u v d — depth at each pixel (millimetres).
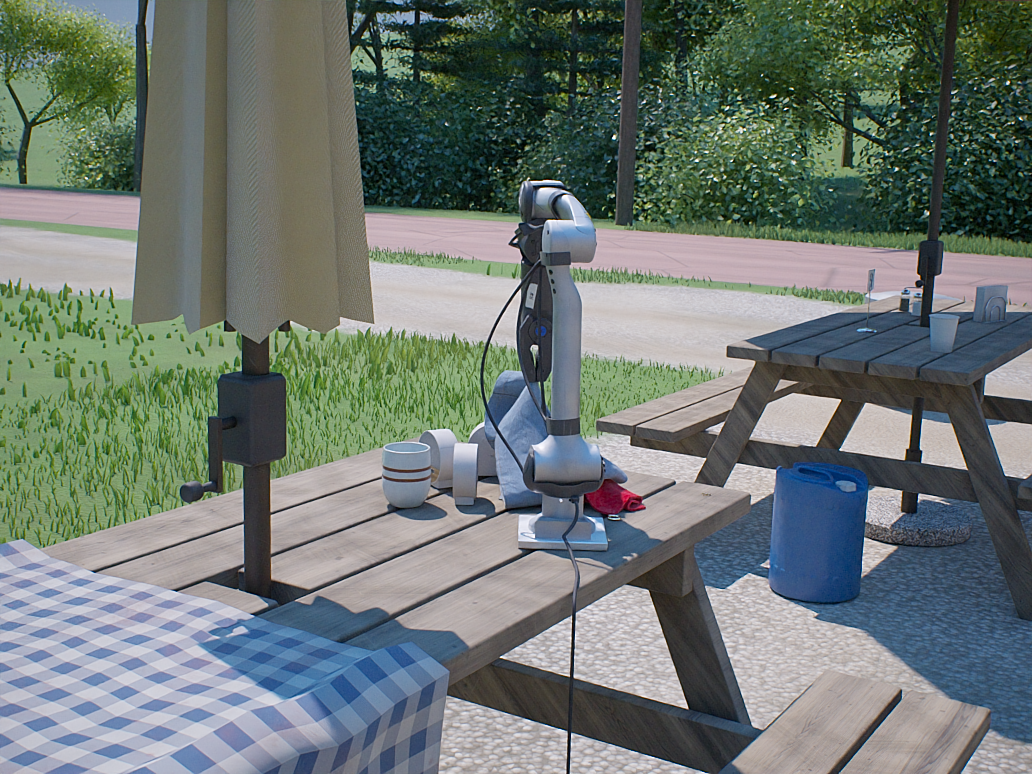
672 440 4274
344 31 1730
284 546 2023
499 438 2313
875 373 3884
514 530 2136
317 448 5651
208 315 1667
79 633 1655
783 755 2039
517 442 2293
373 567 1961
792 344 4169
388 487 2230
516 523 2175
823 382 4202
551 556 2010
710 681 2268
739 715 2254
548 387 7221
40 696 1471
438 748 1582
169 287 1732
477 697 2489
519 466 2099
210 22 1618
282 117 1658
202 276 1656
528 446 2288
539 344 2090
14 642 1620
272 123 1649
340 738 1397
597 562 1988
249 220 1623
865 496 4002
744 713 2270
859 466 4179
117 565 1934
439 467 2347
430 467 2254
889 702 2249
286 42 1647
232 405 1766
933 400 5341
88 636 1646
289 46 1649
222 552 1986
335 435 5942
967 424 3935
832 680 2328
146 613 1727
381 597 1814
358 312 1793
